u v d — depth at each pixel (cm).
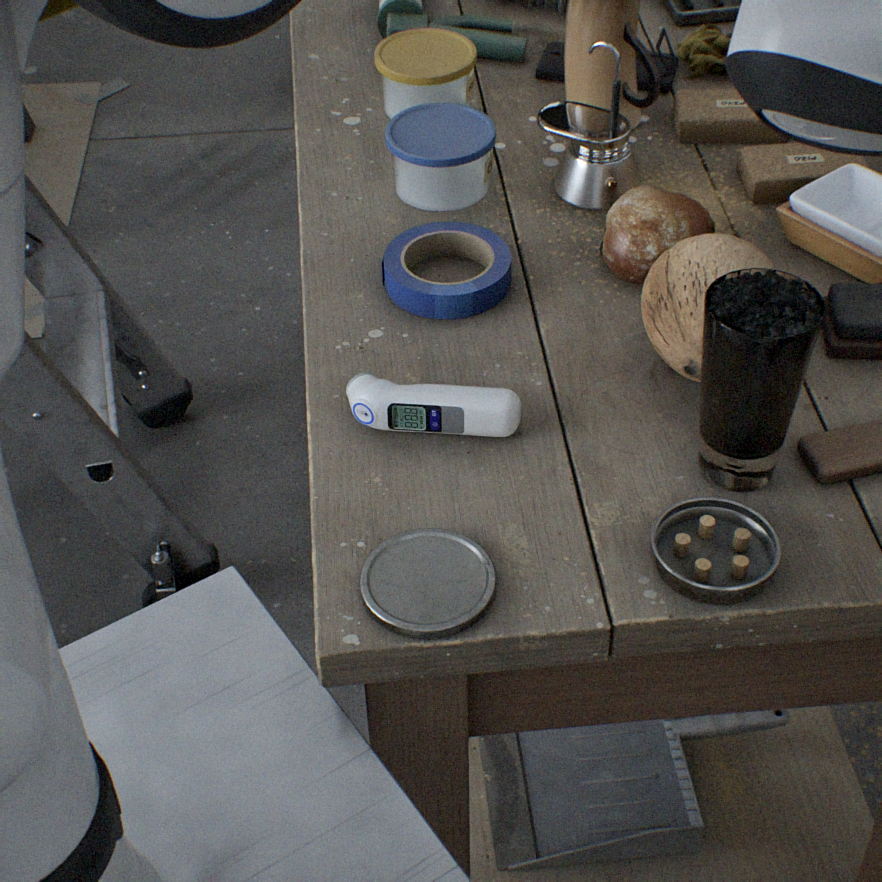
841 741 155.5
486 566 94.1
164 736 92.7
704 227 118.4
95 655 98.0
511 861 144.7
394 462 103.4
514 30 155.8
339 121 141.6
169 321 251.9
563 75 146.2
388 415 104.0
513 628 91.2
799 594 92.9
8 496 61.0
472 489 101.1
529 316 116.6
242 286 259.6
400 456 103.9
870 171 122.9
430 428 104.5
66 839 70.0
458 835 111.7
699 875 143.6
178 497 217.7
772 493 100.1
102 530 212.6
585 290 119.1
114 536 190.7
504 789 151.0
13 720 52.2
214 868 85.5
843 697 108.5
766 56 66.7
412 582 93.3
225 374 240.3
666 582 93.4
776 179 126.9
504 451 104.1
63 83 319.0
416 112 130.7
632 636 92.3
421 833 86.9
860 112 66.1
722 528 97.1
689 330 102.9
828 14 64.8
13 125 47.4
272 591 202.6
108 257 267.3
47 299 208.4
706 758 154.0
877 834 129.8
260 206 280.1
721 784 151.5
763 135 135.8
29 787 65.1
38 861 68.9
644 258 117.1
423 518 98.9
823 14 64.9
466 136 127.2
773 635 93.7
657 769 152.7
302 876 84.9
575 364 111.6
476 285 115.6
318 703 94.4
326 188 132.2
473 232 121.5
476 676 102.2
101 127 304.2
